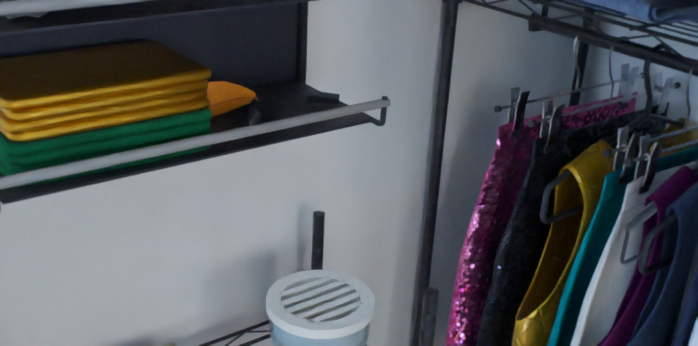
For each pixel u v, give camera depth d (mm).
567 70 1529
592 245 1127
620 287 1135
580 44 1477
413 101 1315
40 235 1010
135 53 923
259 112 1020
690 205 1025
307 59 1159
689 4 1039
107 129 828
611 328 1104
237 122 985
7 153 780
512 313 1301
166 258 1136
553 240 1233
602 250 1141
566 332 1186
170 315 1175
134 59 901
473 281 1292
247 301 1255
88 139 817
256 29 1081
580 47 1478
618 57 1517
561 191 1196
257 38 1087
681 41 953
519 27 1405
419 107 1328
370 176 1318
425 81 1315
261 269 1249
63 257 1040
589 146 1261
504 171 1259
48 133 793
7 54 900
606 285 1125
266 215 1216
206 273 1187
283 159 1197
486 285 1321
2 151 805
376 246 1386
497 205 1272
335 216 1303
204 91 886
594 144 1160
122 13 794
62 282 1052
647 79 1171
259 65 1104
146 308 1146
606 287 1127
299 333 1007
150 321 1158
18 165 791
